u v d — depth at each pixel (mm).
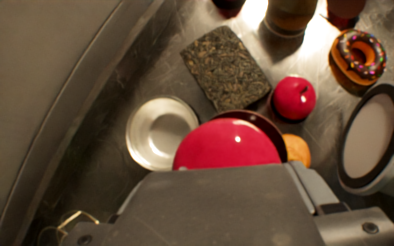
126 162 409
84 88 413
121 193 407
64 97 376
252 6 398
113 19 369
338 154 346
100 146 419
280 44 386
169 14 397
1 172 319
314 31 379
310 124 370
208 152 122
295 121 370
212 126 130
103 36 374
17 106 291
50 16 258
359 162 277
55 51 302
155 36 405
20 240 369
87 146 420
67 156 376
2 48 221
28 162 374
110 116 420
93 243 59
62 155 364
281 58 384
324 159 362
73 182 422
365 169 256
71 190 422
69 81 366
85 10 304
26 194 411
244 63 369
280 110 335
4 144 301
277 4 323
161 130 403
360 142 292
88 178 418
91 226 66
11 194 367
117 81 387
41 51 279
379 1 362
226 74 371
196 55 381
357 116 325
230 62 372
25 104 303
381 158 225
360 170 268
